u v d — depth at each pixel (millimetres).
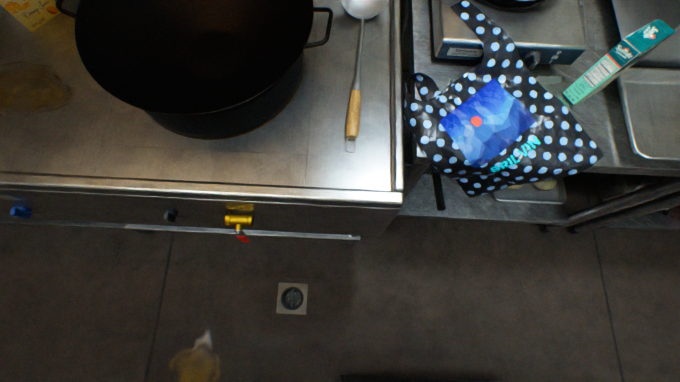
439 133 741
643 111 795
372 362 1370
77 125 779
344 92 819
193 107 695
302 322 1410
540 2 782
